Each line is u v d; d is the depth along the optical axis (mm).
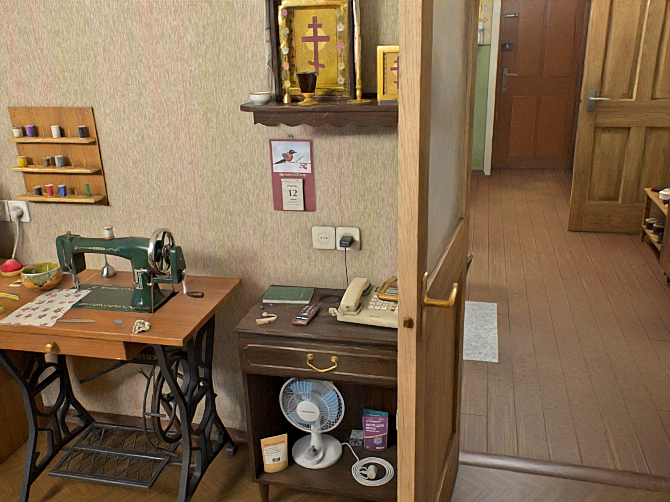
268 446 2093
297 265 2192
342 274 2162
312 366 1845
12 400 2488
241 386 2437
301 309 2007
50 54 2138
